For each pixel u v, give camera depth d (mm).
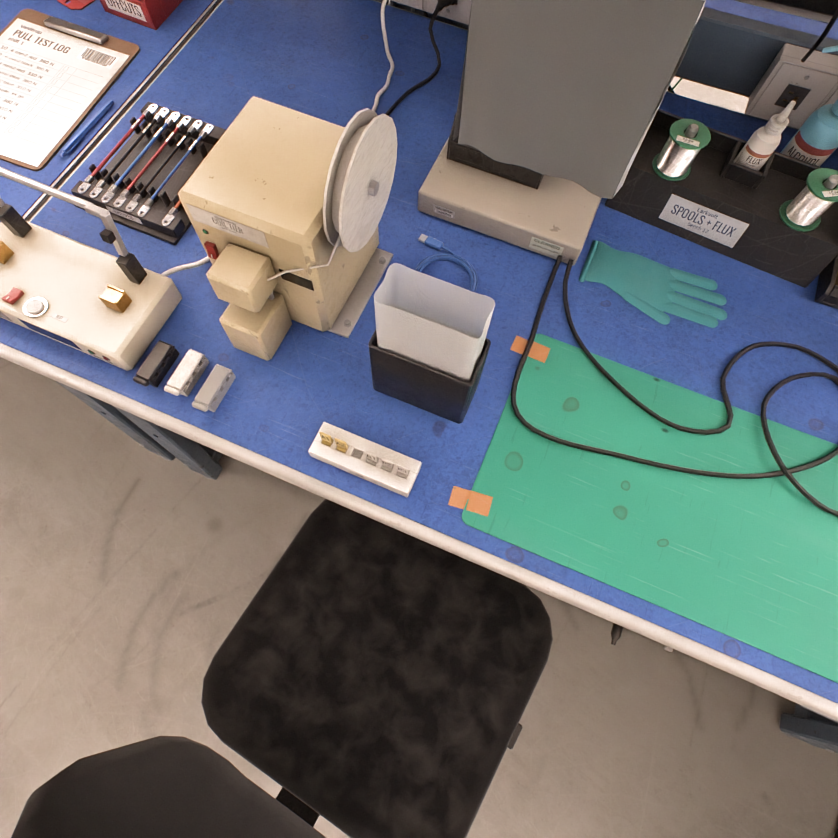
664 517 688
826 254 787
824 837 1314
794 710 1408
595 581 659
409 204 865
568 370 761
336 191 570
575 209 813
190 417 721
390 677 867
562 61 505
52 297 724
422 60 989
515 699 859
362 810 797
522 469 706
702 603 651
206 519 1543
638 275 822
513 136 603
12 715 1353
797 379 769
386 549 938
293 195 609
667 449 722
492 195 818
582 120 553
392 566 929
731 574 664
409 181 882
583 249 842
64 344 755
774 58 892
